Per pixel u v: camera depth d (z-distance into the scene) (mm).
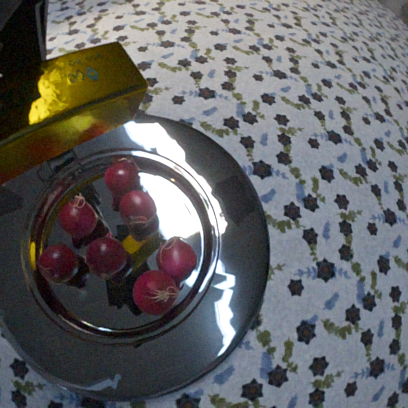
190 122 283
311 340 206
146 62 319
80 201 204
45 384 170
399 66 417
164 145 241
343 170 280
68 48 325
